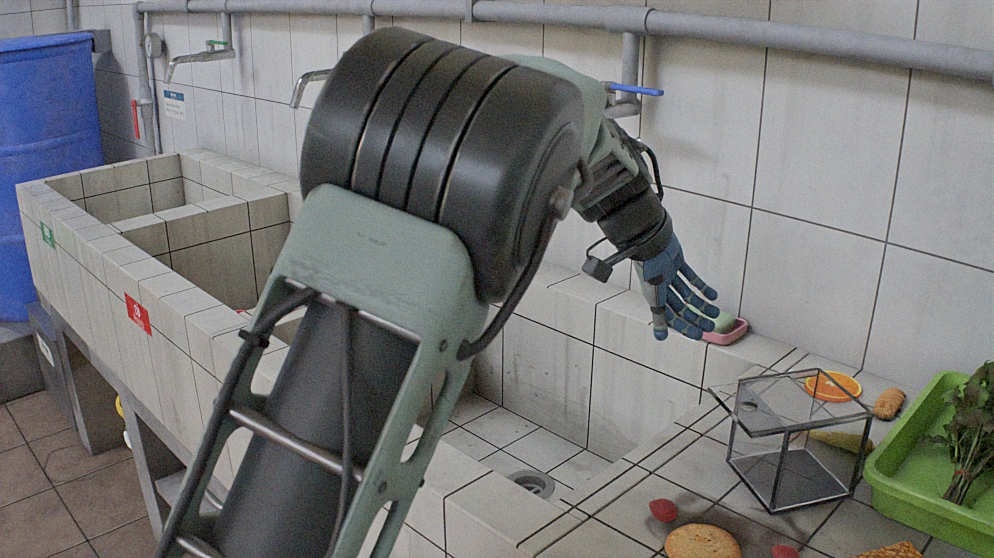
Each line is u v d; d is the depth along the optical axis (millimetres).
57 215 1635
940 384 890
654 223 797
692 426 891
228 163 2074
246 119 2038
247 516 332
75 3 2883
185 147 2374
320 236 340
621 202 770
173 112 2380
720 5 1028
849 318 1016
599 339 1232
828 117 965
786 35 921
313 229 341
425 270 329
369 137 336
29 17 2764
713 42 1052
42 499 1959
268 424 337
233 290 1762
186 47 2207
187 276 1666
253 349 343
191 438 1285
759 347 1082
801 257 1046
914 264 932
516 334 1365
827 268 1022
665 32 1048
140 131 2636
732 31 971
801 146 1003
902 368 977
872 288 982
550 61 483
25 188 1862
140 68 2383
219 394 337
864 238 973
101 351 1599
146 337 1321
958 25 815
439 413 383
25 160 2344
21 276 2457
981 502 731
